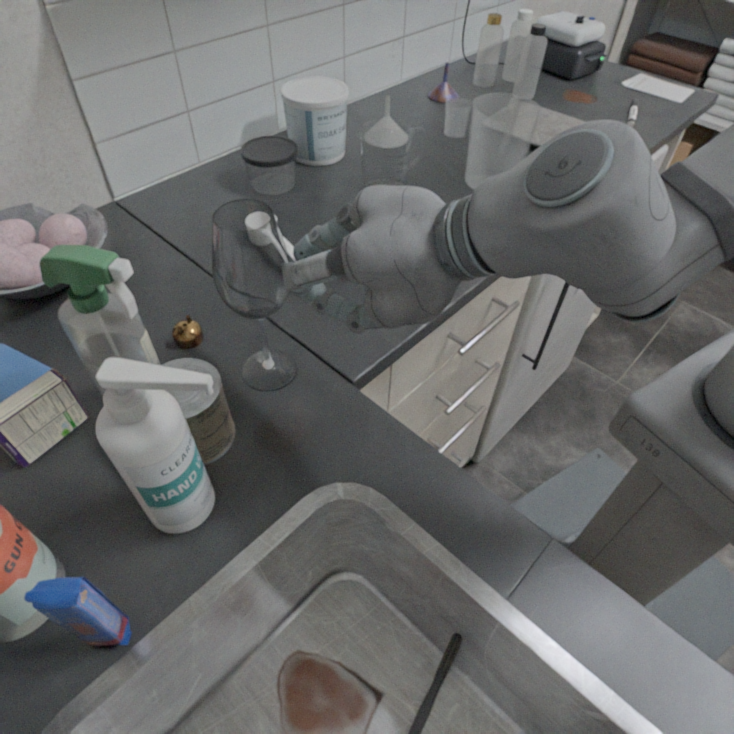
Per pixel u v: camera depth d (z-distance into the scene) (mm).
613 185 282
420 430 1033
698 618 1043
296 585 608
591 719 448
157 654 454
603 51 1327
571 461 1630
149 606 479
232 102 1001
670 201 341
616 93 1292
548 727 517
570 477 1252
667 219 312
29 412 544
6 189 804
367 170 1012
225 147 1044
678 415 626
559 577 504
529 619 478
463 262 370
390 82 1288
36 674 440
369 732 563
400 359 780
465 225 358
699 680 446
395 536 541
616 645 464
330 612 645
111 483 562
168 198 935
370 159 1041
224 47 930
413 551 528
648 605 1052
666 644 465
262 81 1024
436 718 573
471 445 1436
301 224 888
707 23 2165
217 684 583
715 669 452
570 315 1410
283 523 533
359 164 1027
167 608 479
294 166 1017
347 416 626
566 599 490
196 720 567
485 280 806
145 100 879
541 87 1305
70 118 817
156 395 437
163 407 430
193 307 747
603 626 475
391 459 588
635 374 1874
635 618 480
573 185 291
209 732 560
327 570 655
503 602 486
